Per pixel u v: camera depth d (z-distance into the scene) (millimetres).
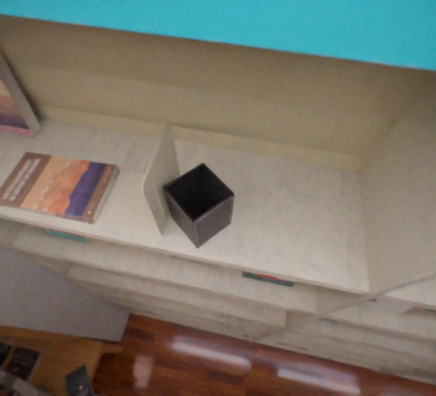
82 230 501
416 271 345
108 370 1848
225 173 575
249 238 497
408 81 397
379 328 673
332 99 449
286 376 1845
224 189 431
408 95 415
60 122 649
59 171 547
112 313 1716
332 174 577
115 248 775
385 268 415
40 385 1427
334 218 522
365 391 1807
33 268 952
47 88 566
